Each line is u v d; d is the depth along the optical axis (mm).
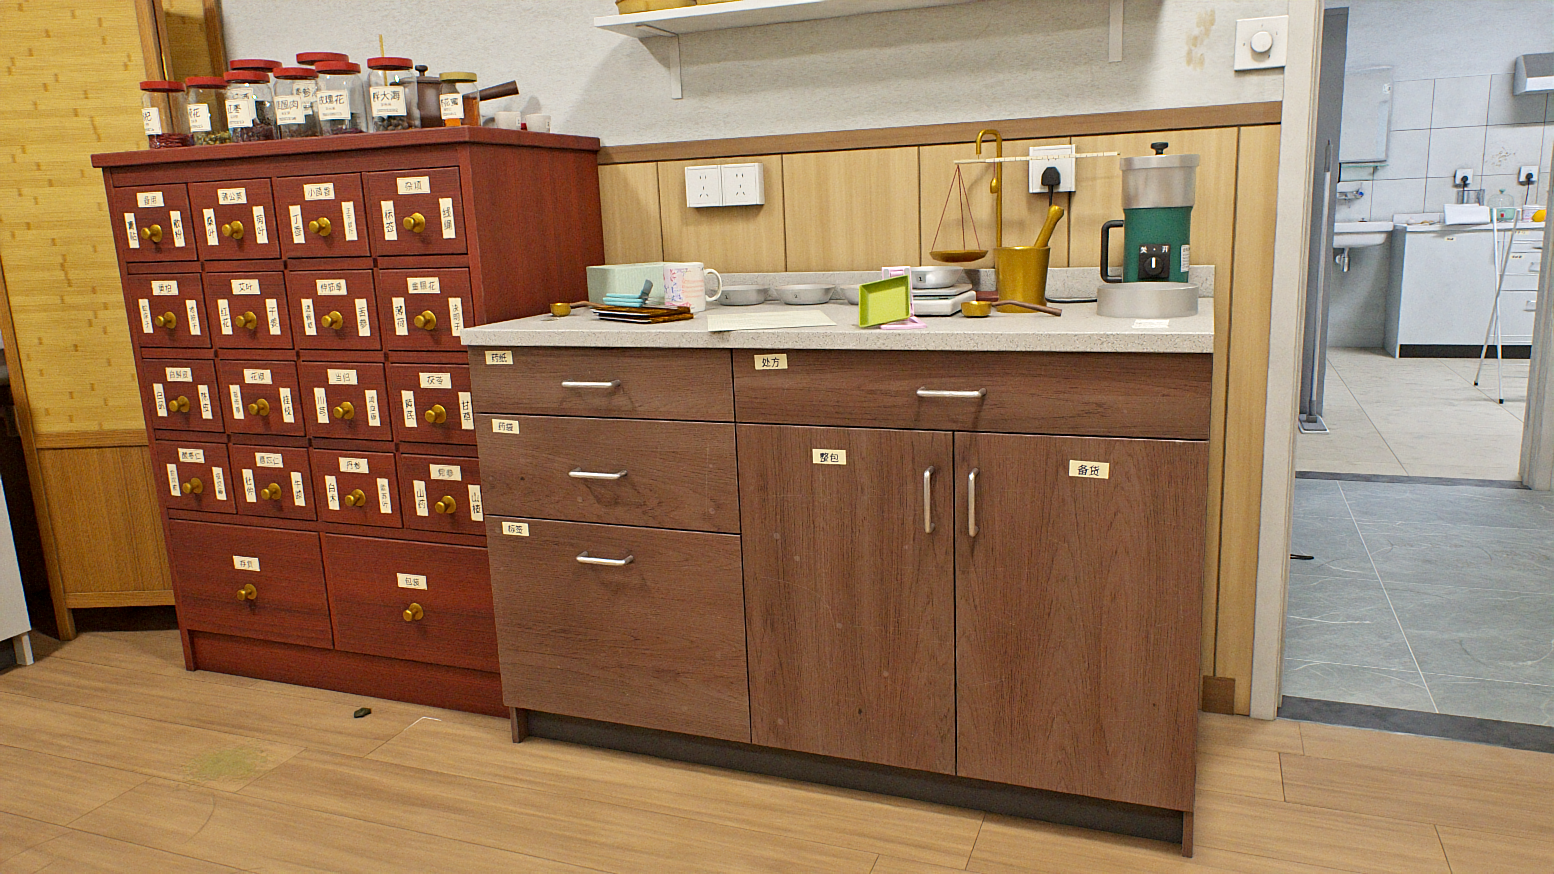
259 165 2193
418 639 2301
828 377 1740
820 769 1962
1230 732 2098
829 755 1888
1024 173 2096
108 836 1892
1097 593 1654
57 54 2519
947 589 1742
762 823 1849
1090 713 1698
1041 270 1849
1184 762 1660
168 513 2506
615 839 1819
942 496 1712
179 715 2355
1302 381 4939
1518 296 6248
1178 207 1832
